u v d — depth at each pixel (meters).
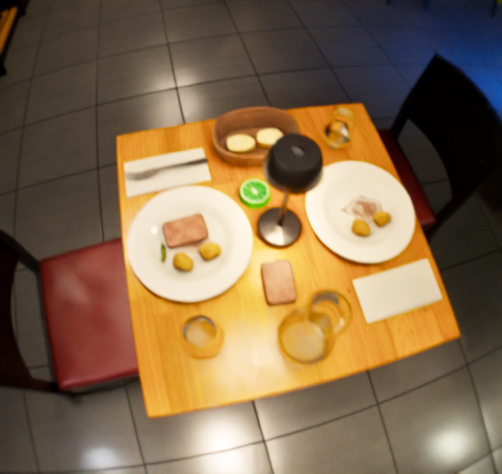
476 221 1.803
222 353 0.754
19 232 1.651
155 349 0.749
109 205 1.738
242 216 0.863
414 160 1.947
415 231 0.897
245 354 0.755
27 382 0.812
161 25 2.382
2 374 0.725
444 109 1.182
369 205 0.910
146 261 0.807
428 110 1.244
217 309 0.793
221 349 0.757
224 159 0.938
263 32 2.371
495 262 1.703
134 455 1.268
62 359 0.987
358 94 2.143
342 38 2.399
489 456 1.274
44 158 1.846
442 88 1.151
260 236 0.860
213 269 0.819
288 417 1.372
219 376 0.732
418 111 1.283
